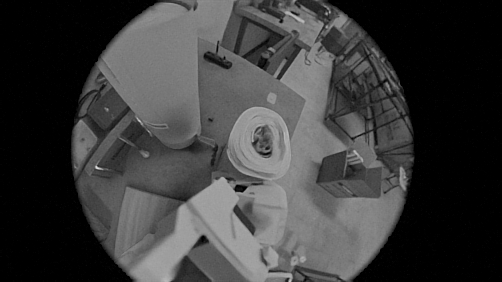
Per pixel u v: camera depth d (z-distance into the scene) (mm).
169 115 126
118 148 180
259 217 82
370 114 2334
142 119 128
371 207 1478
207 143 254
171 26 52
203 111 278
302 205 1184
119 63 53
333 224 1212
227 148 116
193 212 51
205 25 614
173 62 76
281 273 843
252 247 60
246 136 118
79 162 166
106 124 206
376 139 2082
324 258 1060
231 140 109
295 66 1901
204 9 504
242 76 343
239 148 106
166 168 224
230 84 322
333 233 1178
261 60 384
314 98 1749
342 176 1004
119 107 224
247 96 324
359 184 865
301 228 1108
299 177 1268
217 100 296
